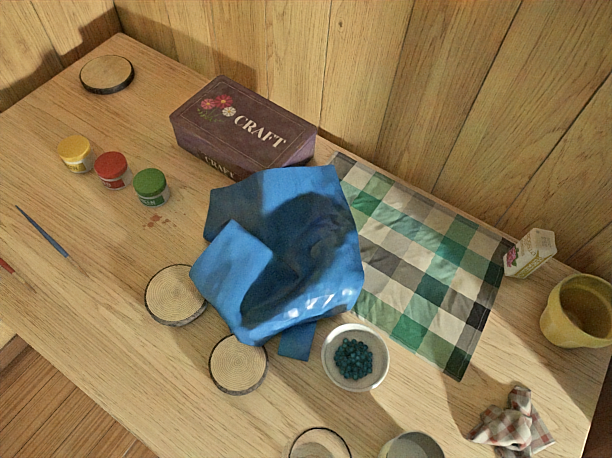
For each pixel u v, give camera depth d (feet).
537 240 2.302
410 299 2.476
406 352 2.324
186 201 2.788
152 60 3.469
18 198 2.772
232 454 2.059
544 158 2.328
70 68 3.401
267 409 2.164
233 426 2.121
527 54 2.008
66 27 3.356
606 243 2.475
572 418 2.172
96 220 2.701
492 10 1.963
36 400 4.429
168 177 2.882
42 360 4.631
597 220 2.404
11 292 2.449
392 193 2.852
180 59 3.611
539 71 2.030
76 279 2.497
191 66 3.590
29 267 2.529
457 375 2.265
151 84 3.329
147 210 2.747
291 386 2.223
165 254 2.591
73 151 2.773
